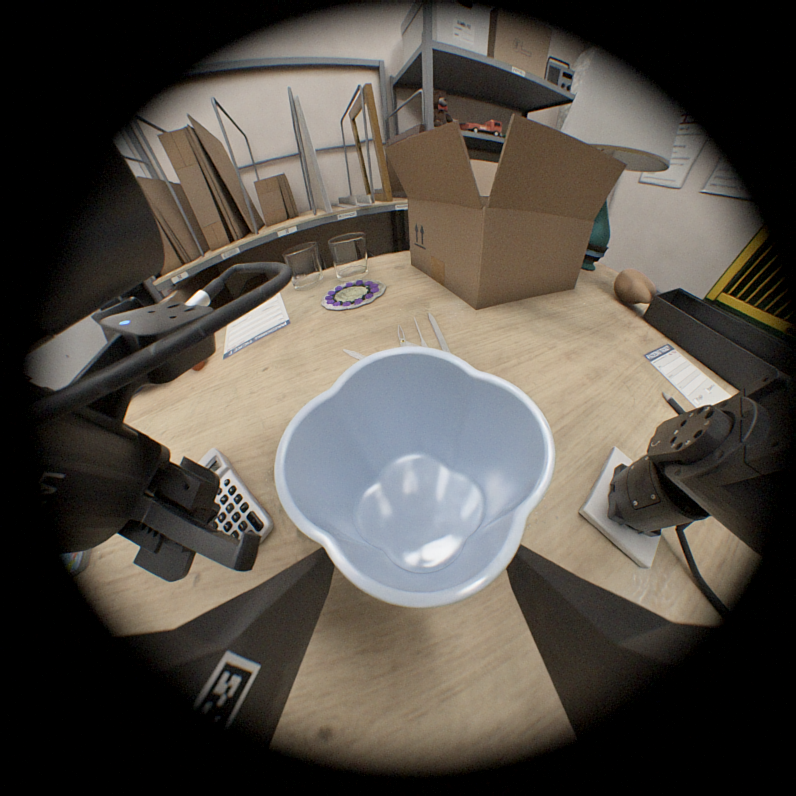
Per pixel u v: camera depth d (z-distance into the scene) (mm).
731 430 57
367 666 93
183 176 510
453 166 210
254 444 217
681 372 252
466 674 87
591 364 273
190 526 61
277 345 329
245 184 912
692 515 81
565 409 228
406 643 104
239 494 165
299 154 901
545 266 349
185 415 244
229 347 341
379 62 672
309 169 872
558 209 264
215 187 595
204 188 578
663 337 321
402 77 728
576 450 195
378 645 103
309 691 80
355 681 86
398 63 708
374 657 97
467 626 110
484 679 84
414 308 366
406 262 515
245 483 186
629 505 121
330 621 113
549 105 898
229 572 128
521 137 154
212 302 1034
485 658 93
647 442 186
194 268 707
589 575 119
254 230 844
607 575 115
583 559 128
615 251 1448
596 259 505
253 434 225
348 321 353
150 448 67
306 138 568
